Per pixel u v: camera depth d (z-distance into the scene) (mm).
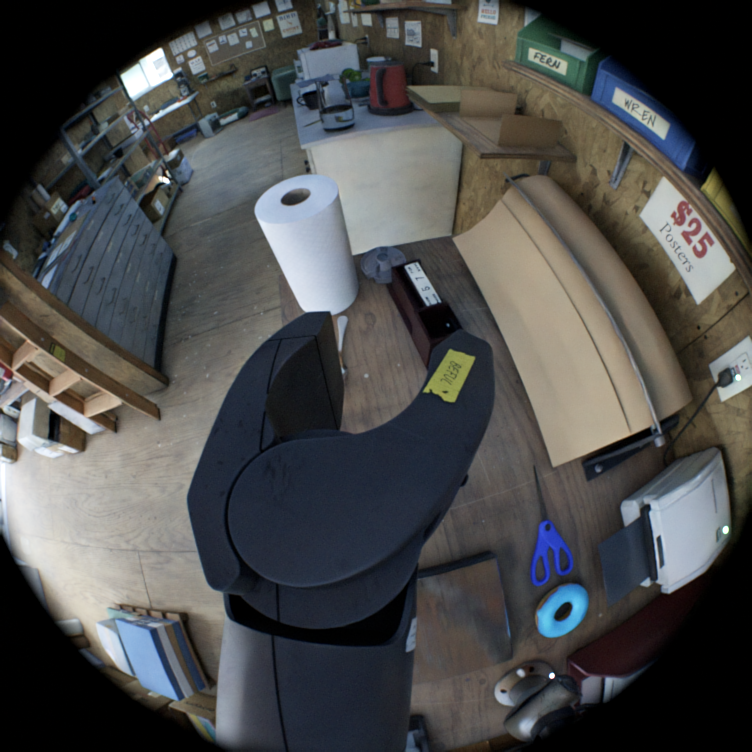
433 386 99
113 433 1465
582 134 395
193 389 1515
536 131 421
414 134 851
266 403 98
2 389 988
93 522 1247
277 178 2207
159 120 2874
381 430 88
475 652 299
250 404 97
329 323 148
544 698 196
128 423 1480
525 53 206
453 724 261
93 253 1015
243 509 73
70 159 856
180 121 3093
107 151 1527
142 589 1094
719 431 272
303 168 2224
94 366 1127
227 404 97
